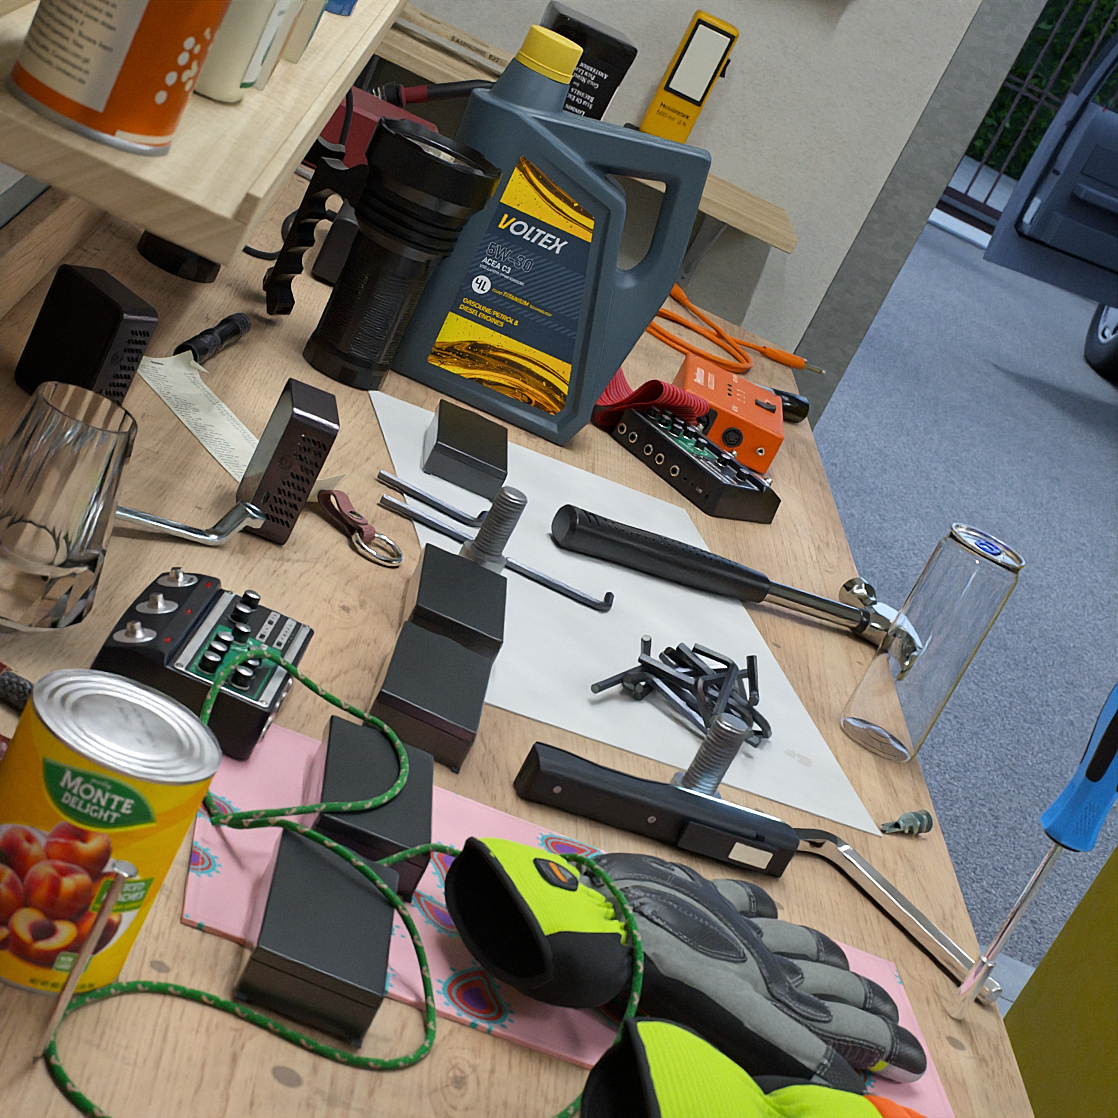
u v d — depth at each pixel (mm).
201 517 1389
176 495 1402
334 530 1471
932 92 3005
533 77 1788
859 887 1340
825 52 2989
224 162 927
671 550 1668
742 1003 1043
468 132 1801
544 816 1232
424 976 1002
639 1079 954
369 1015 943
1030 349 9833
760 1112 914
